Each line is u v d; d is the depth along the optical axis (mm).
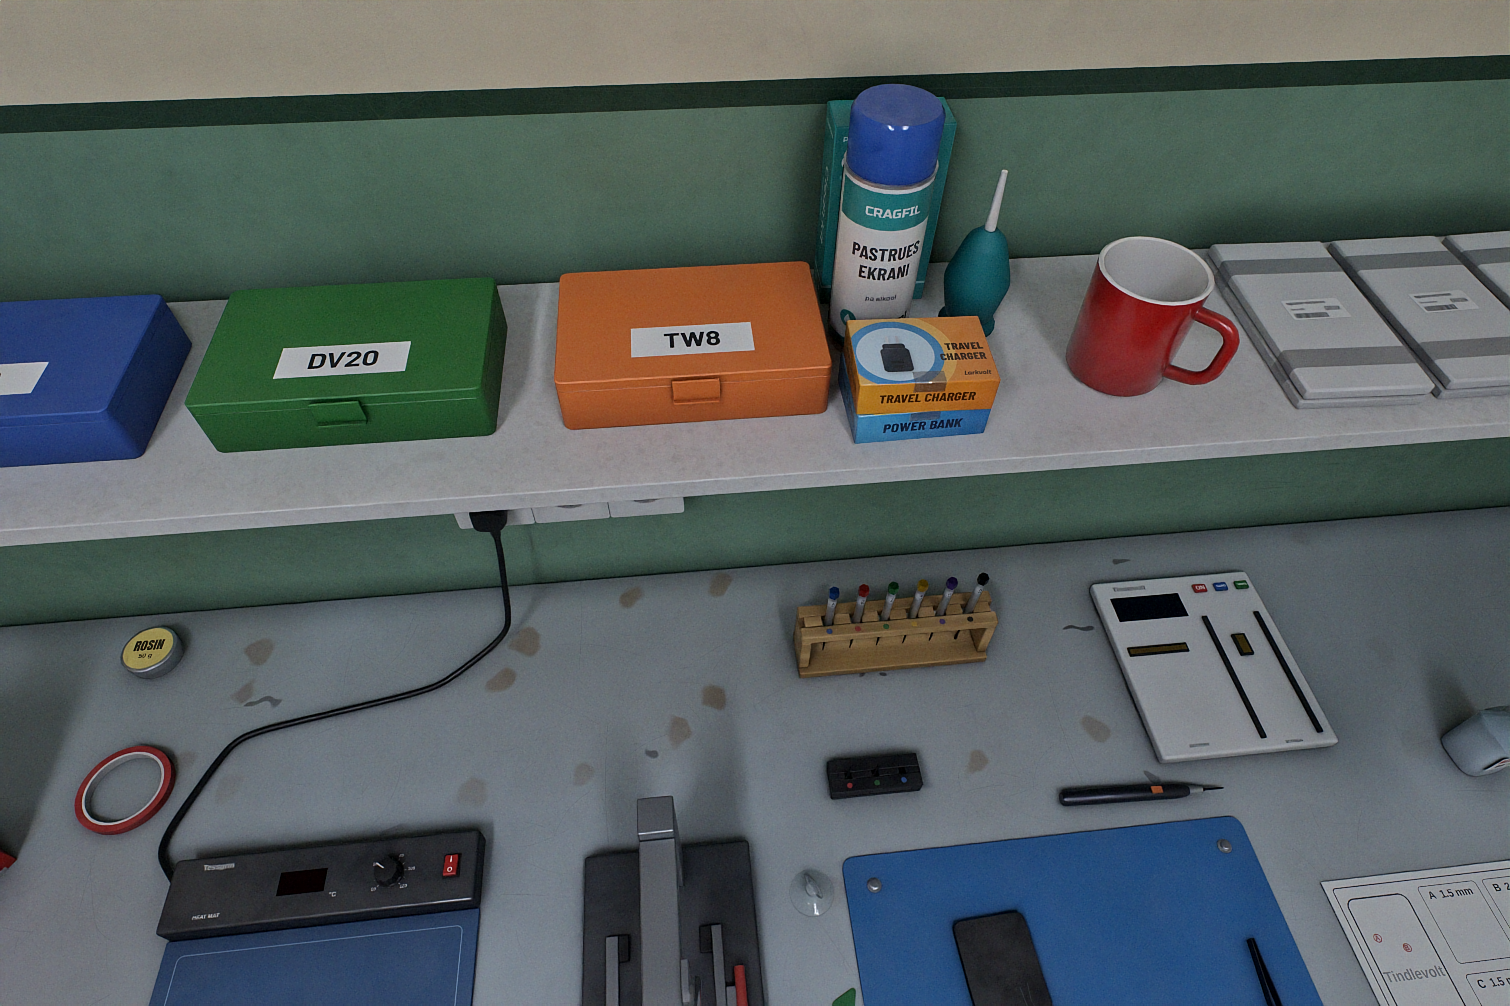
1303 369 677
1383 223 816
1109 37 651
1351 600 1128
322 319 650
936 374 610
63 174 646
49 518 592
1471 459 1136
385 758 972
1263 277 750
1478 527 1207
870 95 580
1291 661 1049
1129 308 621
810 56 638
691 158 690
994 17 630
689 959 835
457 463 629
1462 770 983
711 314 662
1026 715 1019
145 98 610
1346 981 850
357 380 610
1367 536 1194
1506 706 939
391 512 614
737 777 966
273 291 670
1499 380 677
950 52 647
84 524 590
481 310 660
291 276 734
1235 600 1102
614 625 1084
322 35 591
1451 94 719
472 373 617
